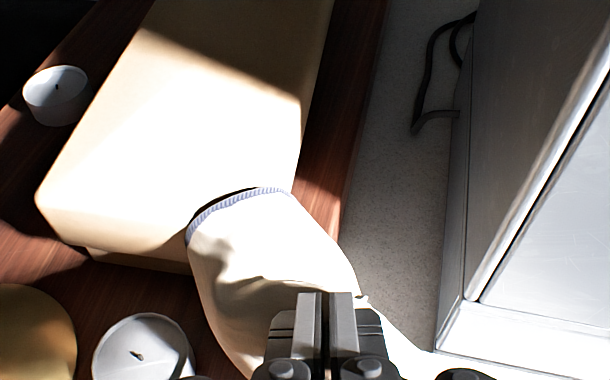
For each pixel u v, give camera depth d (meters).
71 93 0.294
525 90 0.206
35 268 0.236
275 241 0.182
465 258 0.271
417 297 0.352
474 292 0.250
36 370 0.196
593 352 0.270
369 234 0.385
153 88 0.233
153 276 0.233
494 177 0.236
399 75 0.503
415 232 0.386
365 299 0.152
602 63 0.139
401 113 0.468
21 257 0.239
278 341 0.125
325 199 0.261
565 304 0.239
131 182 0.198
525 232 0.205
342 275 0.225
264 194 0.192
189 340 0.214
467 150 0.331
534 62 0.199
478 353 0.303
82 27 0.359
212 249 0.181
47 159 0.279
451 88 0.491
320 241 0.209
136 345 0.199
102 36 0.351
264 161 0.205
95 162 0.205
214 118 0.221
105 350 0.198
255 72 0.240
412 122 0.451
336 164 0.276
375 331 0.127
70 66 0.305
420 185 0.415
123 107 0.225
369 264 0.369
